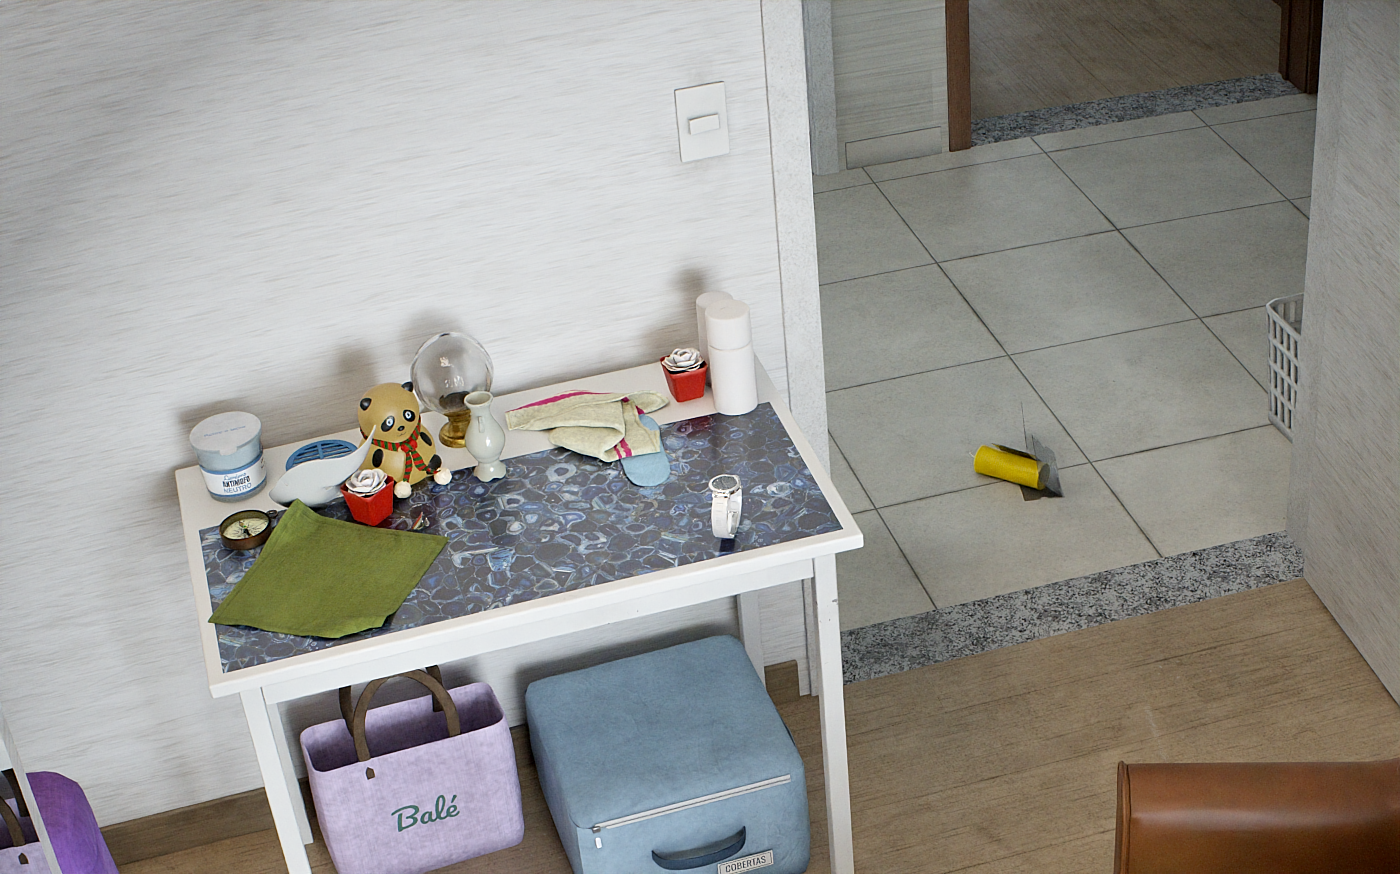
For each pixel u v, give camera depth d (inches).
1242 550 169.52
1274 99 228.75
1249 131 223.11
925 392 187.96
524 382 136.57
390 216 126.80
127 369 127.49
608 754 141.11
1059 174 217.08
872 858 146.53
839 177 218.50
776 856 143.68
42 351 124.98
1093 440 181.47
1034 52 239.56
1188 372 188.68
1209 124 224.57
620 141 128.31
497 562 122.68
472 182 127.07
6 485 129.56
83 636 137.84
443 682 148.89
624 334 136.61
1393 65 132.86
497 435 126.98
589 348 136.48
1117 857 117.46
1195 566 168.26
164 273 124.48
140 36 115.21
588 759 140.96
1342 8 140.52
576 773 140.17
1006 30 244.42
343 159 123.62
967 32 213.57
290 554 124.28
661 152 129.55
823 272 204.17
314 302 128.72
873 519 174.57
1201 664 159.64
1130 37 241.87
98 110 117.07
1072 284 200.59
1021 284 200.93
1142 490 175.93
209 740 145.86
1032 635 162.94
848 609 166.22
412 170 125.42
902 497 176.61
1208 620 163.34
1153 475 177.41
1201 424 182.63
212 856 149.65
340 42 119.14
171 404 129.86
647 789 138.62
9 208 118.89
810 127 216.12
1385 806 113.46
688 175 131.05
